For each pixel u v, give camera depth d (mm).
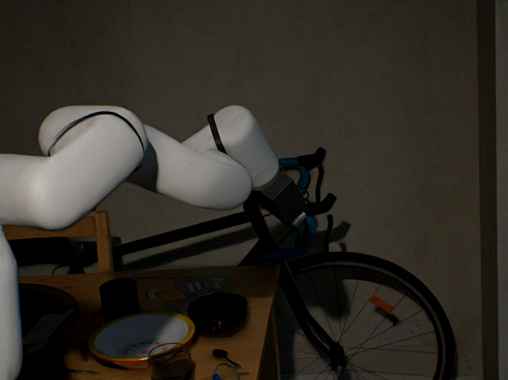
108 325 1754
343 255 2323
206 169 1160
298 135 2501
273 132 2512
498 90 1844
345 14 2369
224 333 1731
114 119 994
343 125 2469
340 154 2497
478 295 2560
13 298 963
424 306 2376
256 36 2431
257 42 2436
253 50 2446
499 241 1949
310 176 2534
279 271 2105
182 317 1754
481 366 2631
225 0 2415
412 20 2343
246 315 1759
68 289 2088
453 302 2581
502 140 1876
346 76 2423
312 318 2454
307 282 2643
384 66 2395
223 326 1719
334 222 2567
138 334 1769
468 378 2643
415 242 2542
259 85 2475
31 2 2516
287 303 2678
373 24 2365
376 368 2696
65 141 1015
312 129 2488
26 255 2788
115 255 2331
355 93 2433
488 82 2024
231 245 2649
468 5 2306
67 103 2596
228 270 2108
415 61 2376
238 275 2070
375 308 2632
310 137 2497
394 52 2378
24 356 1609
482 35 2149
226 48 2457
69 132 1011
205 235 2654
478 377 2638
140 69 2522
